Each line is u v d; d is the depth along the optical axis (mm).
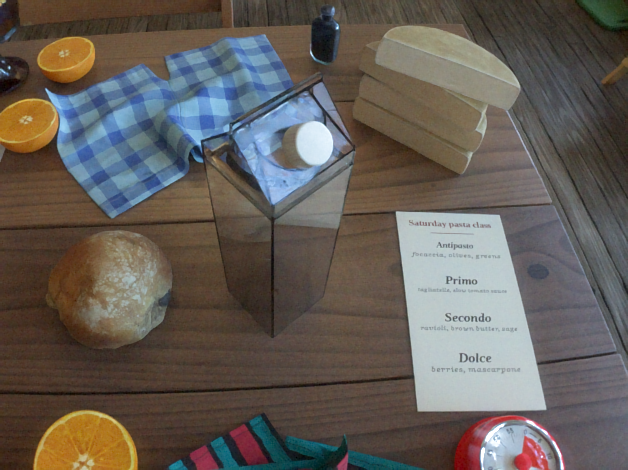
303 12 2077
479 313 421
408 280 443
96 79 620
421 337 409
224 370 394
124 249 396
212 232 477
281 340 410
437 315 421
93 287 375
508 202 498
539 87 1787
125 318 379
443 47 472
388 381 388
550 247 464
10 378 386
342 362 398
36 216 488
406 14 2075
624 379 381
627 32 2046
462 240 468
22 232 476
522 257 458
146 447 356
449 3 2139
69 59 596
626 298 1248
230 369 395
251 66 624
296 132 258
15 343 405
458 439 358
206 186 512
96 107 582
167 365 397
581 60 1901
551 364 392
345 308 428
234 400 379
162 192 507
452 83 469
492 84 457
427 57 461
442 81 471
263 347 406
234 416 371
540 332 410
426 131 520
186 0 801
